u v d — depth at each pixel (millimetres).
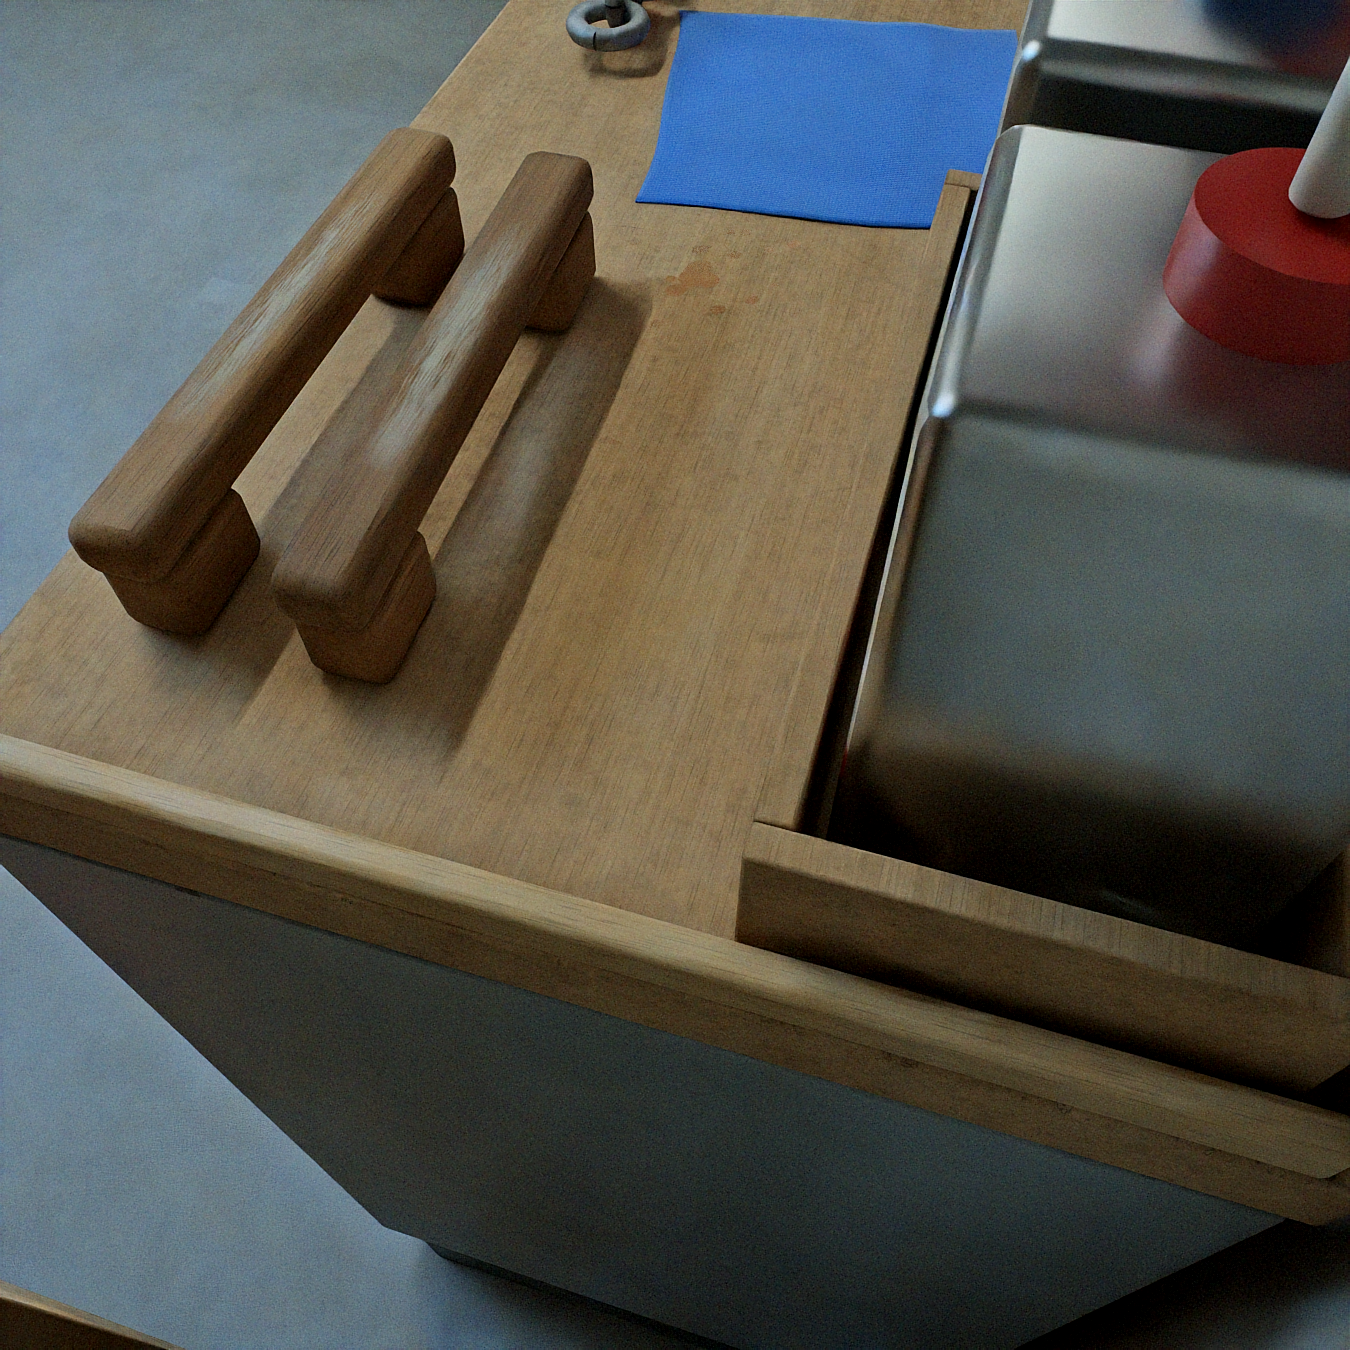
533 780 393
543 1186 662
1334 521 207
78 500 1677
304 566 371
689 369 514
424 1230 981
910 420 435
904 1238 509
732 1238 621
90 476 1704
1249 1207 354
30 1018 1241
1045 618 248
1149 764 277
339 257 465
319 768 396
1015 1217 432
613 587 442
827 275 552
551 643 426
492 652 424
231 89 2326
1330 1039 295
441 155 514
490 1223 837
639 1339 1069
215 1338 1069
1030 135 268
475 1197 764
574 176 500
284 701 412
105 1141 1168
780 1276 668
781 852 311
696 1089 422
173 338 1884
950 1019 324
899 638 268
